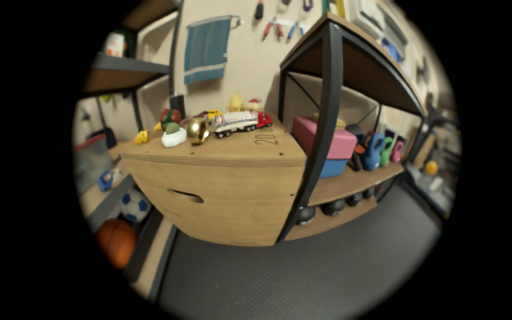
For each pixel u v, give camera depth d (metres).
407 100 0.169
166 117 0.197
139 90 0.340
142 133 0.162
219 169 0.157
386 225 0.348
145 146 0.159
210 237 0.352
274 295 0.169
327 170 0.289
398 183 0.690
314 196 0.249
